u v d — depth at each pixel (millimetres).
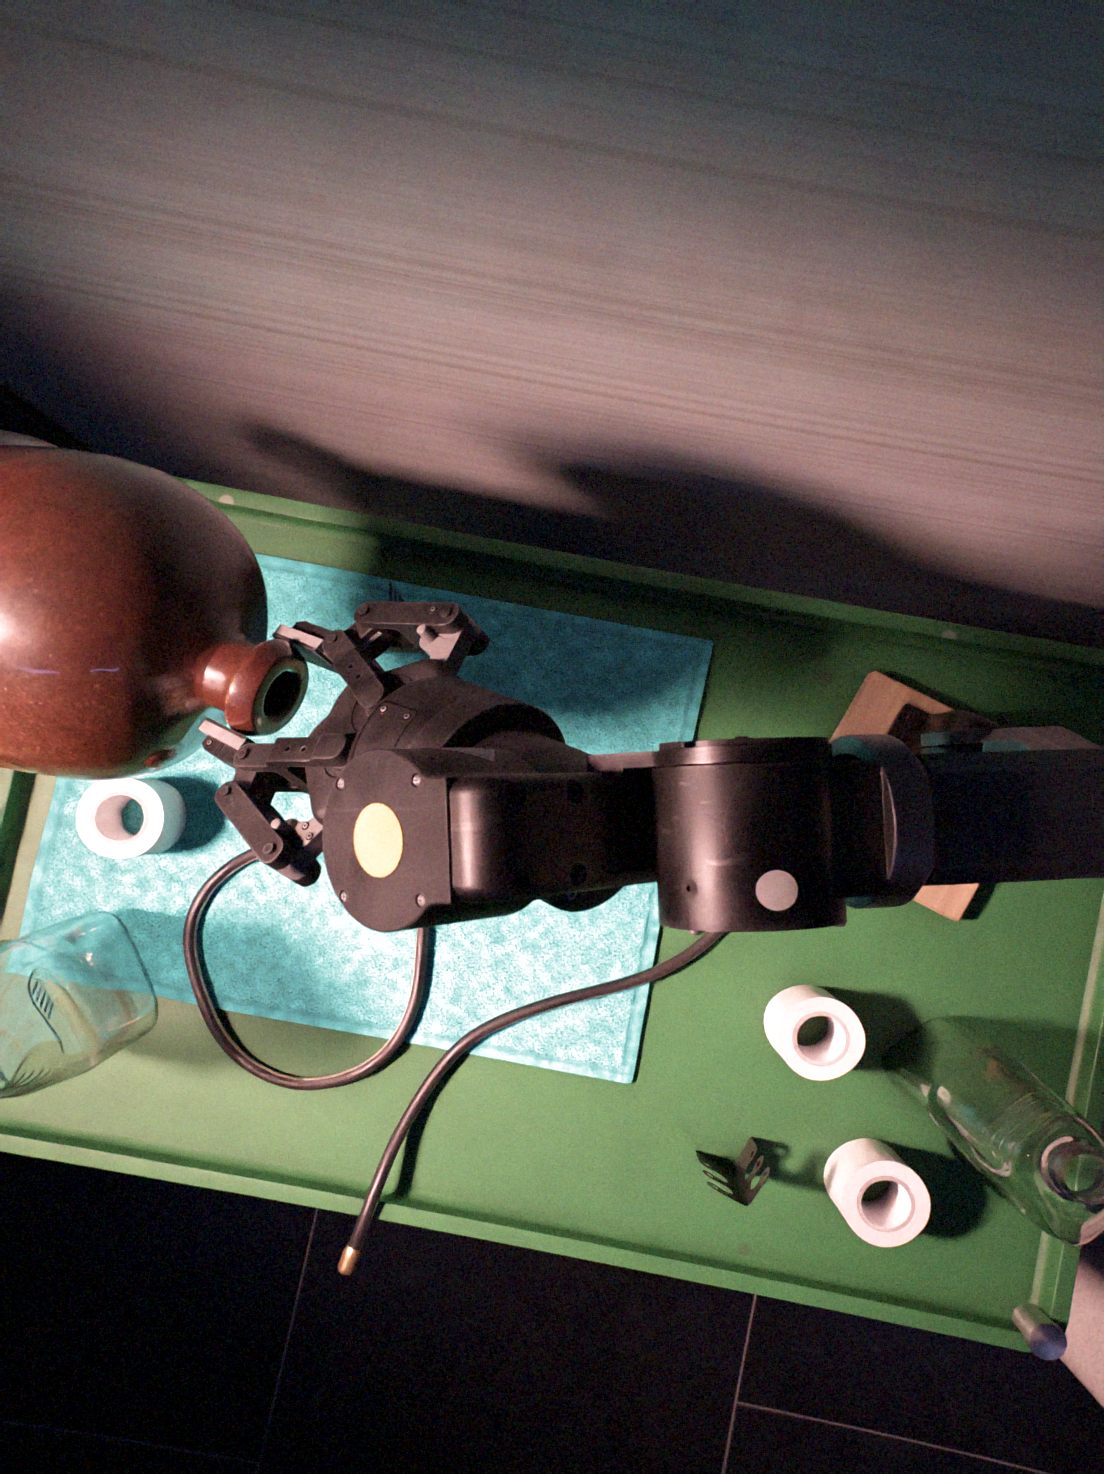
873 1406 1644
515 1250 1652
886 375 657
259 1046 849
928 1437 1643
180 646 520
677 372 707
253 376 877
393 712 440
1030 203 469
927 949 851
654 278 591
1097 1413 1644
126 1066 848
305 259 650
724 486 924
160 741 542
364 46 449
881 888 349
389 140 511
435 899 342
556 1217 844
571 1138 846
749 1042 848
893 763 352
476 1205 843
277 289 700
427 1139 846
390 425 933
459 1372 1646
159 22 463
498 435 903
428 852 344
